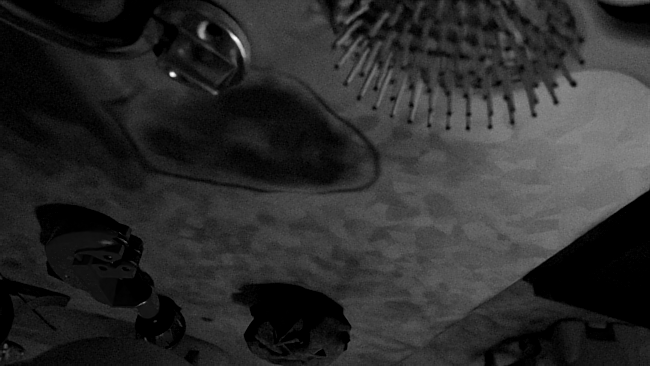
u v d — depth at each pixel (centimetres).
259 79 18.9
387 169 22.0
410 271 29.2
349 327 33.8
